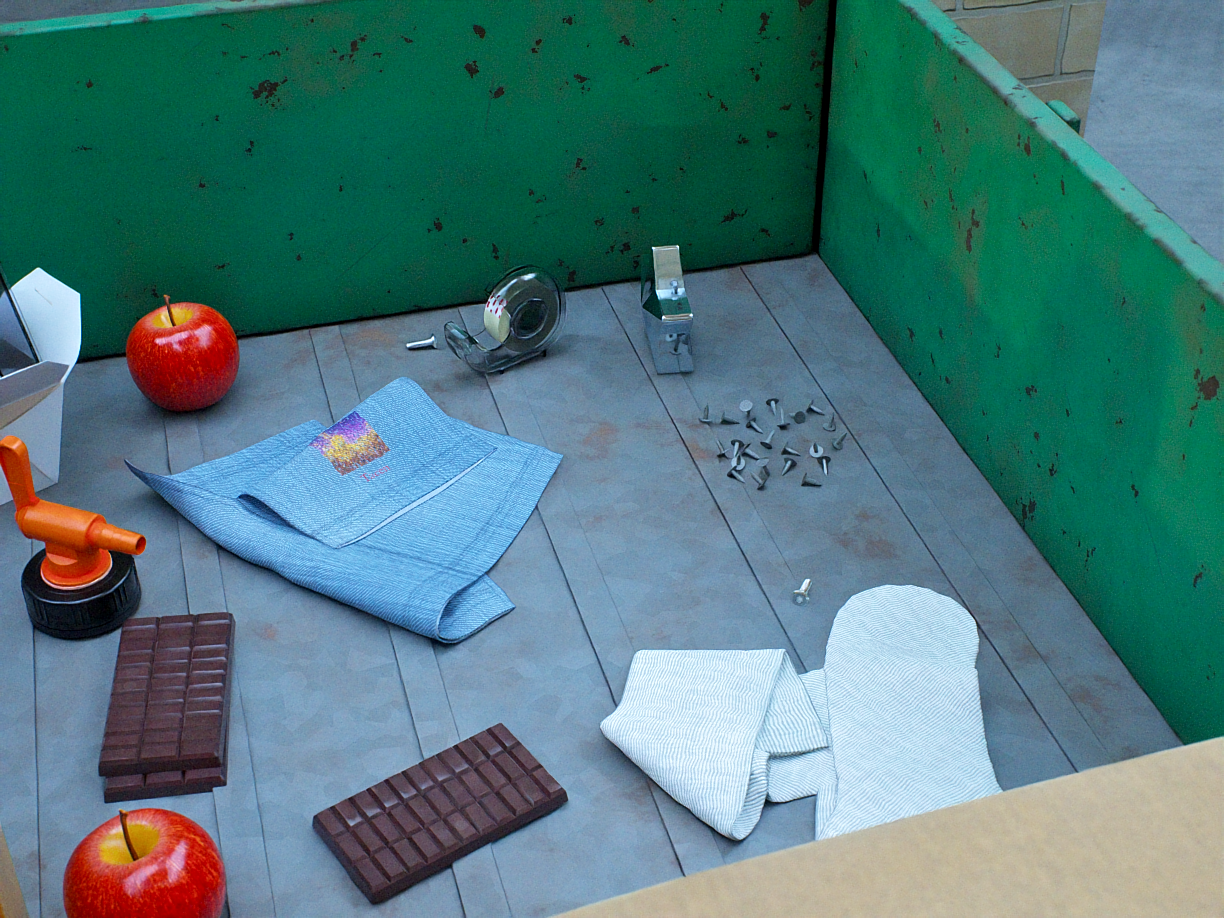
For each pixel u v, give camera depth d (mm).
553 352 1387
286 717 1065
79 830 994
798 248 1496
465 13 1297
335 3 1266
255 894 953
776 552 1183
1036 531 1184
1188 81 3109
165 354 1274
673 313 1309
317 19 1270
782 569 1169
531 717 1064
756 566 1172
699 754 1002
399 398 1283
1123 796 662
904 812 983
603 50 1344
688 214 1447
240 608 1145
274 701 1076
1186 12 3357
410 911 947
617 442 1290
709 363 1374
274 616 1139
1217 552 971
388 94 1317
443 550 1179
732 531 1202
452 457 1266
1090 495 1103
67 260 1324
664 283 1327
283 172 1330
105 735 1028
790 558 1183
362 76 1304
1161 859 638
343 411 1318
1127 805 659
